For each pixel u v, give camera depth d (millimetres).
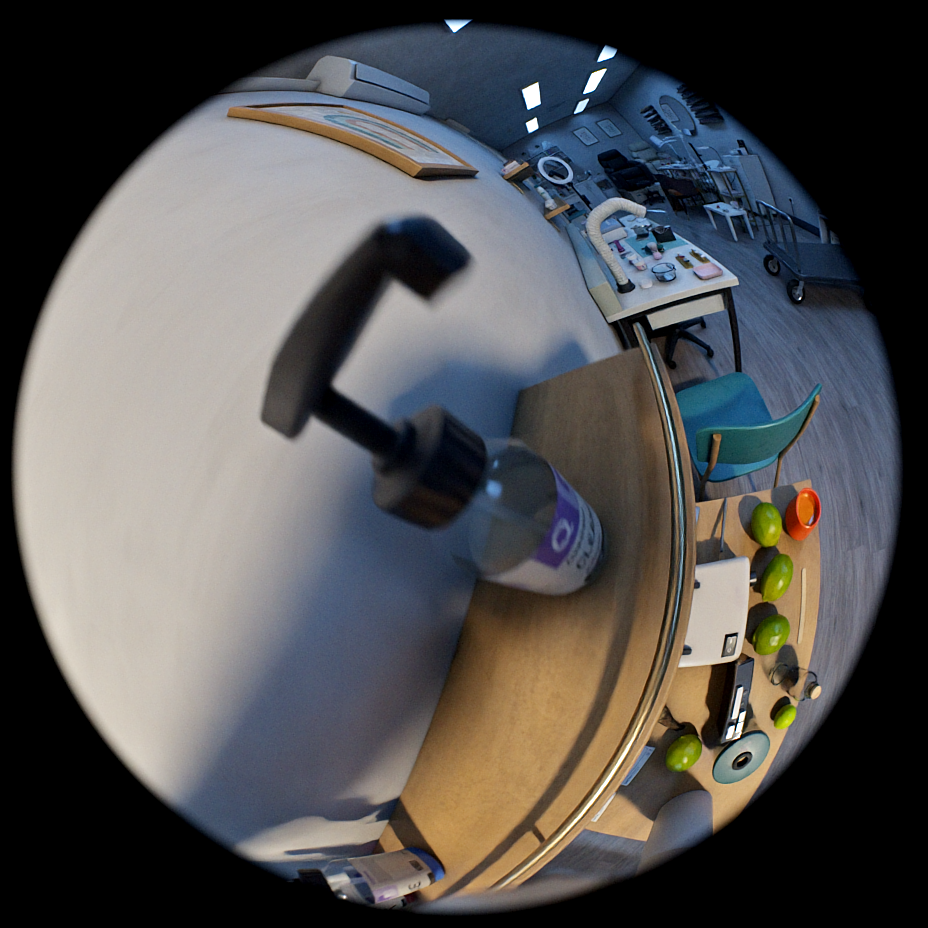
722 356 842
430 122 410
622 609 80
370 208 132
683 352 1093
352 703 84
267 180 62
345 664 89
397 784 72
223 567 66
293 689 68
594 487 119
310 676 76
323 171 96
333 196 107
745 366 693
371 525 113
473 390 173
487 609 130
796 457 366
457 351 169
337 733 71
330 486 104
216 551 65
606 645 76
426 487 53
